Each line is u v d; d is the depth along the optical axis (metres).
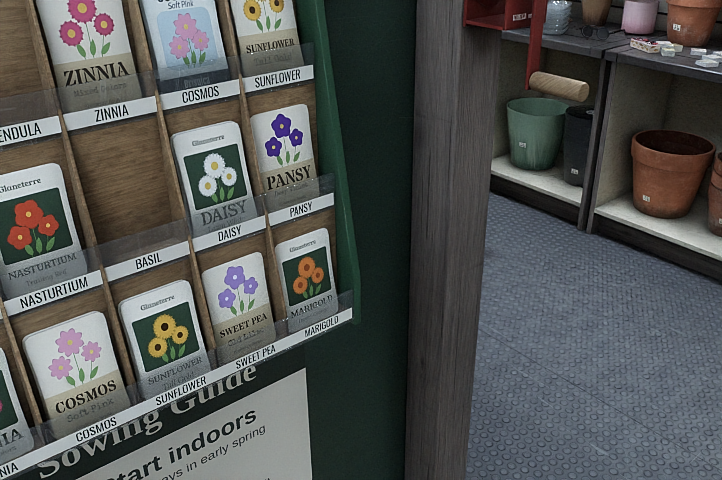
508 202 3.069
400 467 1.404
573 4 3.037
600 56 2.459
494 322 2.242
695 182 2.555
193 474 1.035
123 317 0.713
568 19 2.876
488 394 1.929
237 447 1.075
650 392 1.926
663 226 2.583
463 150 1.035
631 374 1.998
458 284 1.148
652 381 1.969
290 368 1.089
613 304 2.328
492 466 1.691
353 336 1.166
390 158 1.073
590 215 2.755
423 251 1.149
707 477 1.646
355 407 1.238
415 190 1.118
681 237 2.502
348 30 0.936
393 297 1.197
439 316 1.167
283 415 1.117
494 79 1.023
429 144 1.059
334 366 1.162
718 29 2.588
